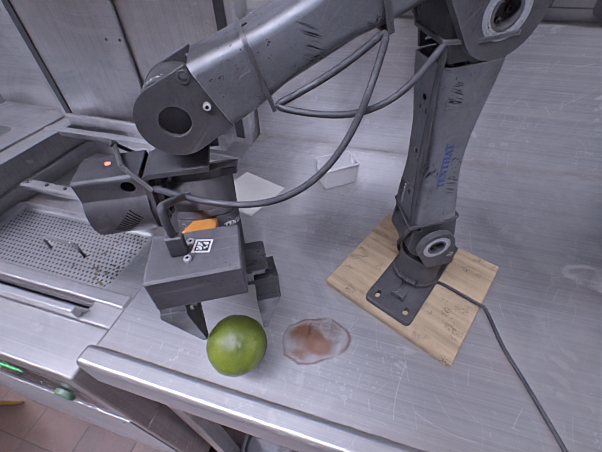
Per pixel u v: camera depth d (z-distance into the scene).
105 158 0.281
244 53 0.207
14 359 0.436
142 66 0.787
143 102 0.217
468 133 0.297
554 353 0.424
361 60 0.676
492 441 0.354
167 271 0.207
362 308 0.475
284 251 0.565
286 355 0.427
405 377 0.405
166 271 0.207
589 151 0.673
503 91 0.641
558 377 0.402
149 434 0.647
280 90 0.775
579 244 0.566
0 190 0.808
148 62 0.775
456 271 0.512
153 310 0.482
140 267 0.548
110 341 0.447
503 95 0.646
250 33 0.204
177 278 0.204
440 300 0.473
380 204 0.655
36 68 0.946
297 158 0.788
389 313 0.452
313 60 0.222
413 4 0.209
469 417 0.371
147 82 0.225
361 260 0.532
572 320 0.459
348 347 0.435
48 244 0.730
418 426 0.365
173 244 0.208
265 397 0.390
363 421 0.370
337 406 0.382
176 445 0.741
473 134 0.717
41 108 1.034
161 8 0.676
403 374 0.408
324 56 0.231
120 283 0.524
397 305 0.457
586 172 0.705
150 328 0.460
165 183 0.299
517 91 0.634
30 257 0.720
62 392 0.496
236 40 0.205
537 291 0.496
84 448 1.072
